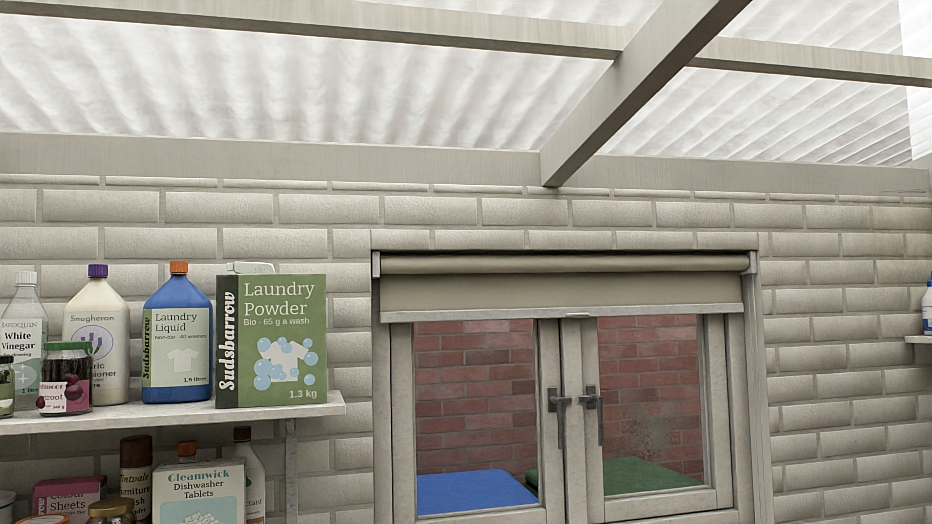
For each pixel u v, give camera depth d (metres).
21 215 1.219
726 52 1.157
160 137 1.301
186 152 1.310
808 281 1.659
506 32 1.052
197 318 1.195
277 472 1.296
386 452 1.425
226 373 1.096
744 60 1.165
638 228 1.548
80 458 1.210
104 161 1.270
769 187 1.658
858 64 1.231
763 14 3.527
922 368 1.726
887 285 1.722
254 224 1.327
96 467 1.218
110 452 1.226
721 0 0.844
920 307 1.741
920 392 1.721
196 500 1.094
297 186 1.353
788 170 1.677
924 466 1.701
